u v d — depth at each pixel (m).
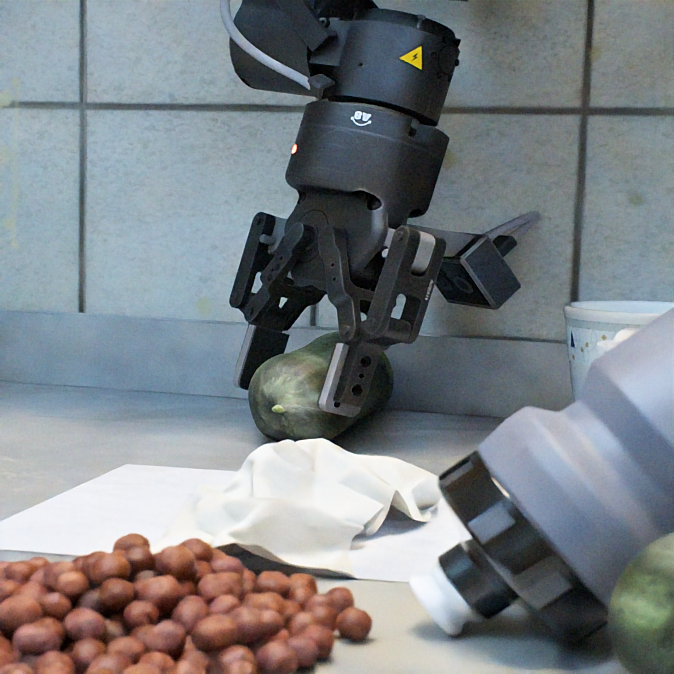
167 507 0.662
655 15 0.882
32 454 0.779
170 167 0.989
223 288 0.986
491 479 0.470
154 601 0.463
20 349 1.022
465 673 0.457
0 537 0.605
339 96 0.822
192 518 0.617
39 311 1.021
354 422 0.848
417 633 0.495
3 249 1.034
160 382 0.992
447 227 0.934
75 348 1.009
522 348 0.913
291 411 0.797
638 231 0.898
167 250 0.996
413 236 0.775
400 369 0.939
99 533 0.614
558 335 0.920
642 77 0.888
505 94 0.914
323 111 0.811
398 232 0.777
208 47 0.971
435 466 0.769
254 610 0.456
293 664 0.446
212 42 0.970
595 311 0.790
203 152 0.980
